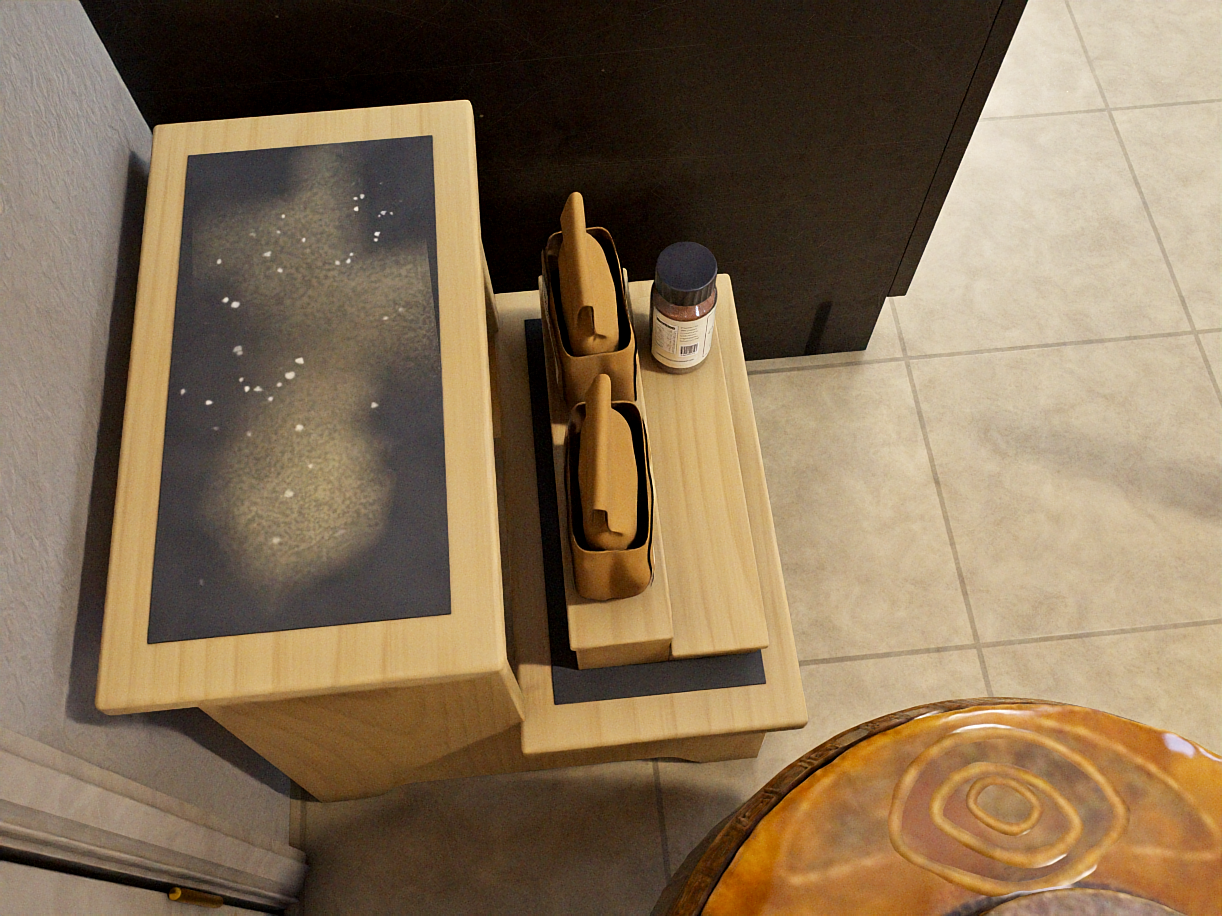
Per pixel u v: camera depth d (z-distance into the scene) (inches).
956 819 19.37
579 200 25.97
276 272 24.89
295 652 21.14
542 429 32.64
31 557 21.13
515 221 34.79
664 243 36.62
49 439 22.32
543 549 31.00
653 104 30.75
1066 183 48.04
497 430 40.08
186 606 21.50
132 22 26.51
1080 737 20.35
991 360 44.21
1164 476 41.95
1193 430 42.78
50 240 23.20
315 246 25.20
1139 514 41.28
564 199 34.06
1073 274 45.97
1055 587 40.07
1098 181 48.07
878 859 19.06
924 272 46.08
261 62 28.01
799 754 37.56
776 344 43.31
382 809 36.89
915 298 45.52
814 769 20.47
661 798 36.97
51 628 21.66
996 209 47.46
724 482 30.12
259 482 22.64
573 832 36.52
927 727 20.46
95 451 24.43
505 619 39.71
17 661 20.26
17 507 20.78
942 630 39.40
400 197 25.78
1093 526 41.08
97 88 26.44
